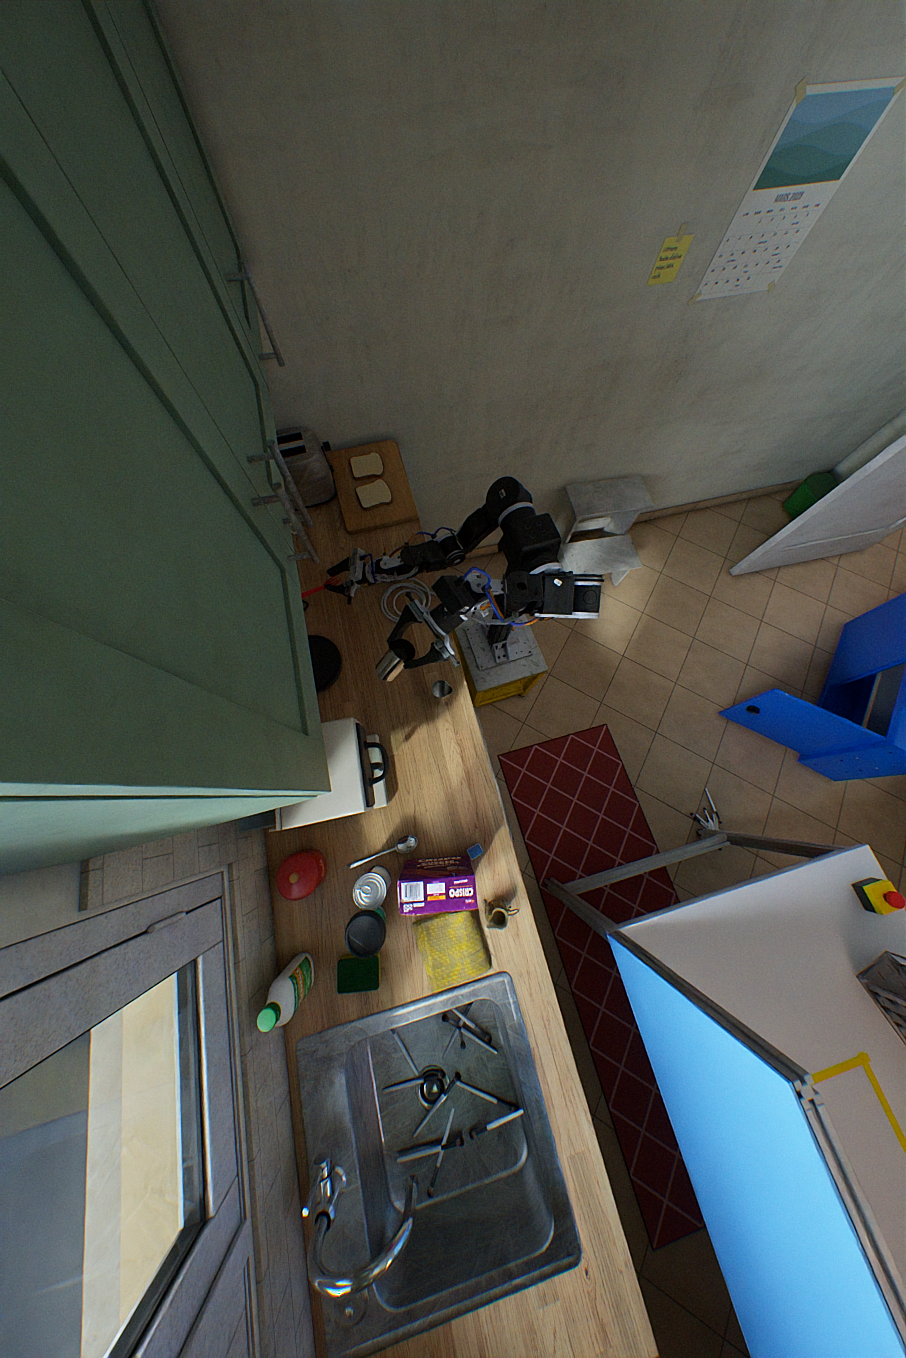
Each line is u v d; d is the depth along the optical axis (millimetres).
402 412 1403
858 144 1031
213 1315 547
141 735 209
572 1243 792
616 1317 762
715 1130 746
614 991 1677
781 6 795
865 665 1948
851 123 988
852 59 888
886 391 1973
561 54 780
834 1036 1018
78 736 171
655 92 858
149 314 342
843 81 917
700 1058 736
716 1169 781
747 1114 629
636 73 826
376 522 1346
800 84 902
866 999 1047
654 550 2440
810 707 1676
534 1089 870
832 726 1703
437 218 955
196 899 735
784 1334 680
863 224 1217
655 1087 1574
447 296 1110
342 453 1445
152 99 494
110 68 405
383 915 934
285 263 959
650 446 1901
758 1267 712
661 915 1101
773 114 938
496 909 915
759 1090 584
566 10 735
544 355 1343
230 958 787
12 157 217
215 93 721
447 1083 1002
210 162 768
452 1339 748
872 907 1093
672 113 893
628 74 825
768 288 1326
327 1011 911
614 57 800
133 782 196
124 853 579
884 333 1631
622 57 802
